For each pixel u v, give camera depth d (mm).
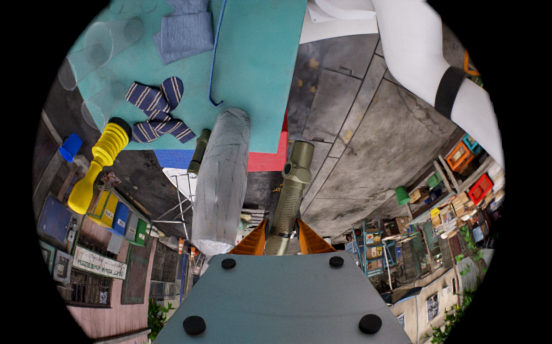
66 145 860
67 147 872
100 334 939
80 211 189
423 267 4520
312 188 1978
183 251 5174
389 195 2214
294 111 1121
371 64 762
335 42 689
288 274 54
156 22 150
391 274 4337
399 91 874
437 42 60
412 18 57
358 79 870
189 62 230
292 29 193
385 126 1167
